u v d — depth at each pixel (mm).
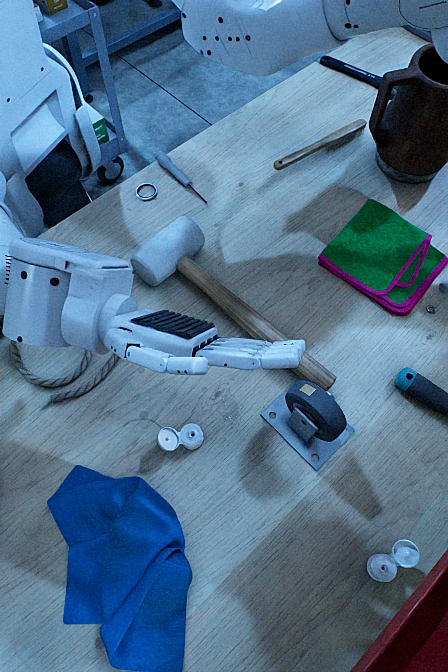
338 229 712
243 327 615
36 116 722
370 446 566
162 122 2101
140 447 563
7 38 559
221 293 622
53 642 472
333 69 883
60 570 503
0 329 622
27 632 476
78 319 421
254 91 2202
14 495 537
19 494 537
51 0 1333
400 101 665
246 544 517
